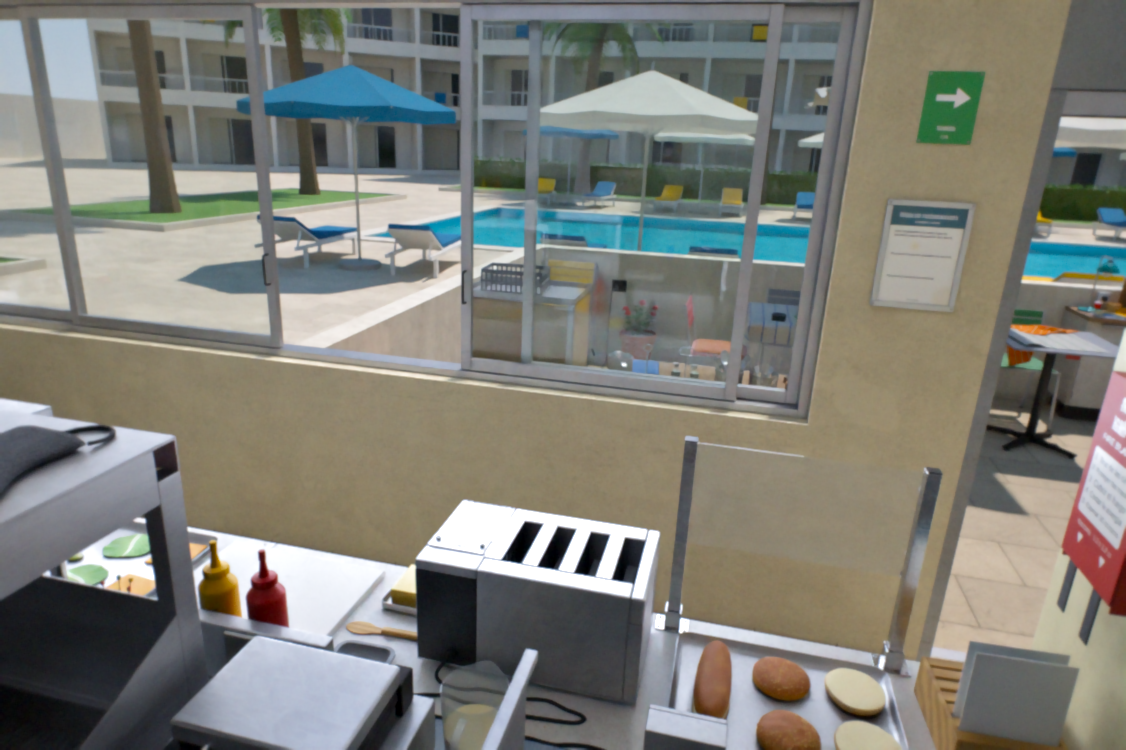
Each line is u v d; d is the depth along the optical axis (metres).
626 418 2.626
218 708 0.945
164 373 3.084
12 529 0.734
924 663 1.311
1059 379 5.116
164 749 0.988
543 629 1.274
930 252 2.214
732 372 2.546
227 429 3.090
